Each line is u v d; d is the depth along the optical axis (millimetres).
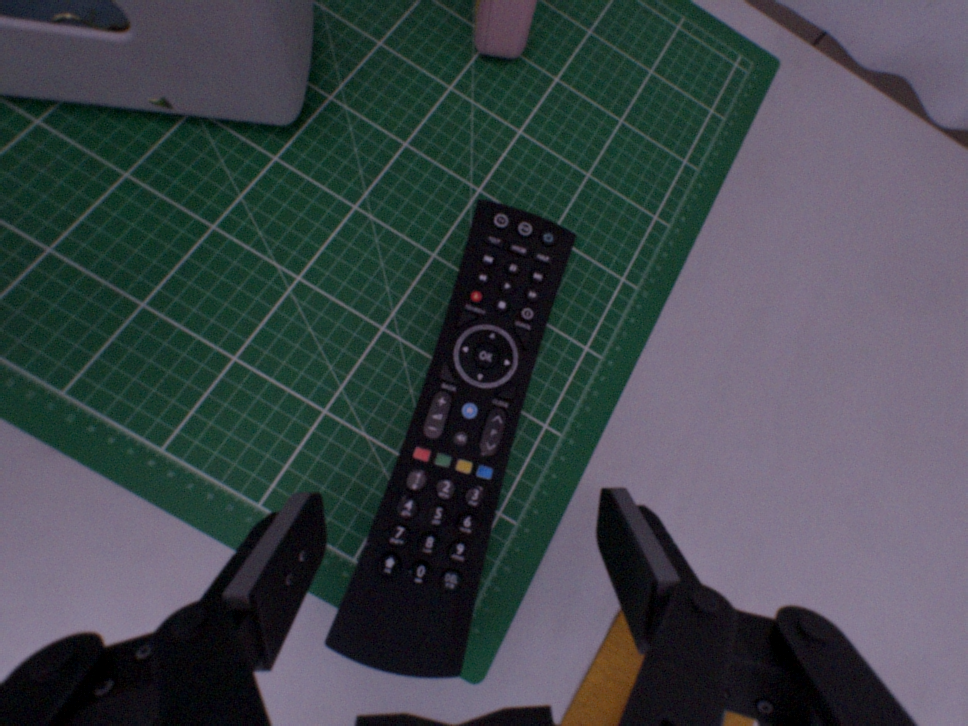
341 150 230
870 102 318
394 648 165
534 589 202
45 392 182
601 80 273
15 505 174
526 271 210
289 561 99
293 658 180
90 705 67
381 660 164
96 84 191
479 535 180
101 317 192
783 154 291
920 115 423
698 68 290
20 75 186
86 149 207
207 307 201
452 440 186
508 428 192
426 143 240
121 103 202
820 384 256
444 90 250
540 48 269
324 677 180
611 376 230
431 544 174
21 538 172
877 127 313
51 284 191
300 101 213
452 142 243
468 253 207
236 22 163
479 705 188
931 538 247
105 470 180
